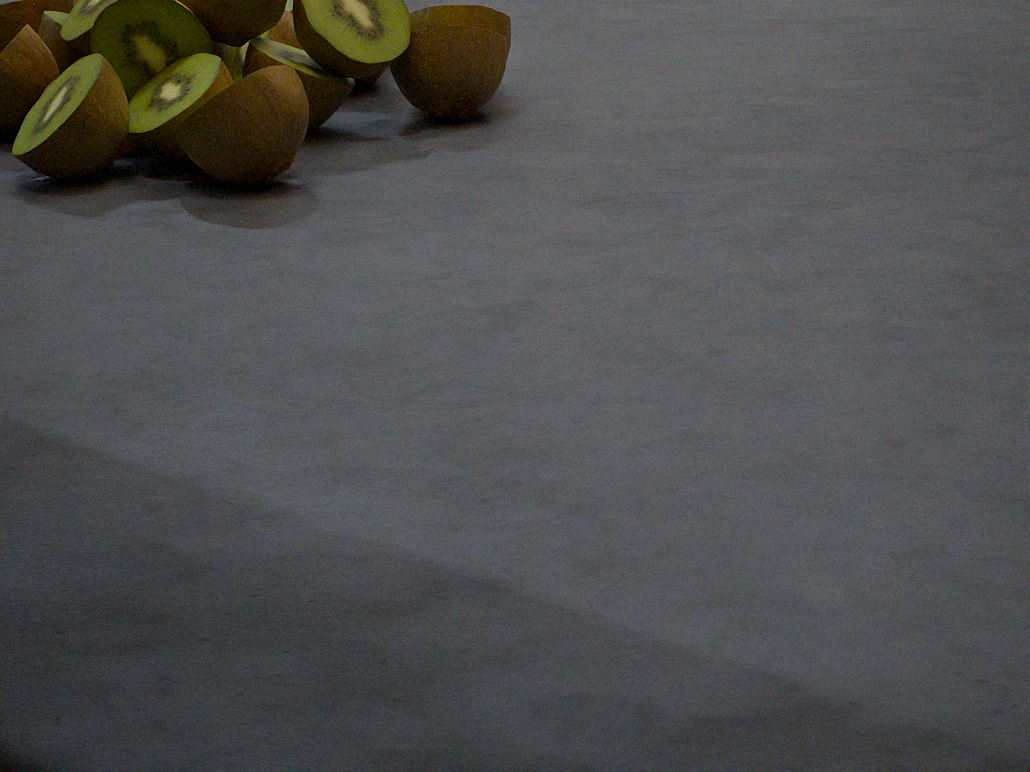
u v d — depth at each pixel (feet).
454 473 2.209
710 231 3.025
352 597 1.939
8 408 2.425
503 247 2.977
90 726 1.728
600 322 2.658
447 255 2.948
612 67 4.099
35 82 3.600
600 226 3.064
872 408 2.353
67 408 2.420
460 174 3.363
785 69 4.040
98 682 1.798
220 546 2.052
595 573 1.974
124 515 2.129
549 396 2.415
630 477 2.187
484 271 2.873
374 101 3.874
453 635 1.863
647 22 4.523
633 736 1.689
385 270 2.889
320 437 2.315
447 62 3.635
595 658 1.815
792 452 2.239
